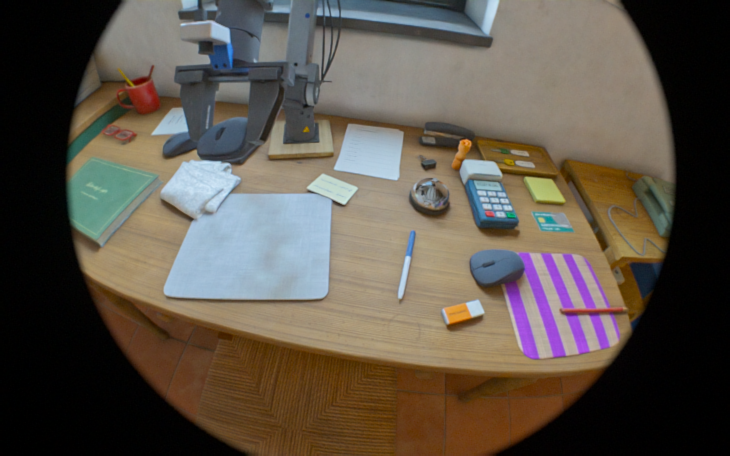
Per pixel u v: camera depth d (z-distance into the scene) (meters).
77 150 0.593
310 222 0.483
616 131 0.703
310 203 0.517
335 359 0.561
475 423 0.797
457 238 0.489
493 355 0.341
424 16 0.704
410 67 0.682
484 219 0.492
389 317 0.374
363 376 0.540
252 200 0.510
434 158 0.669
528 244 0.490
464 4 0.860
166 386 0.772
